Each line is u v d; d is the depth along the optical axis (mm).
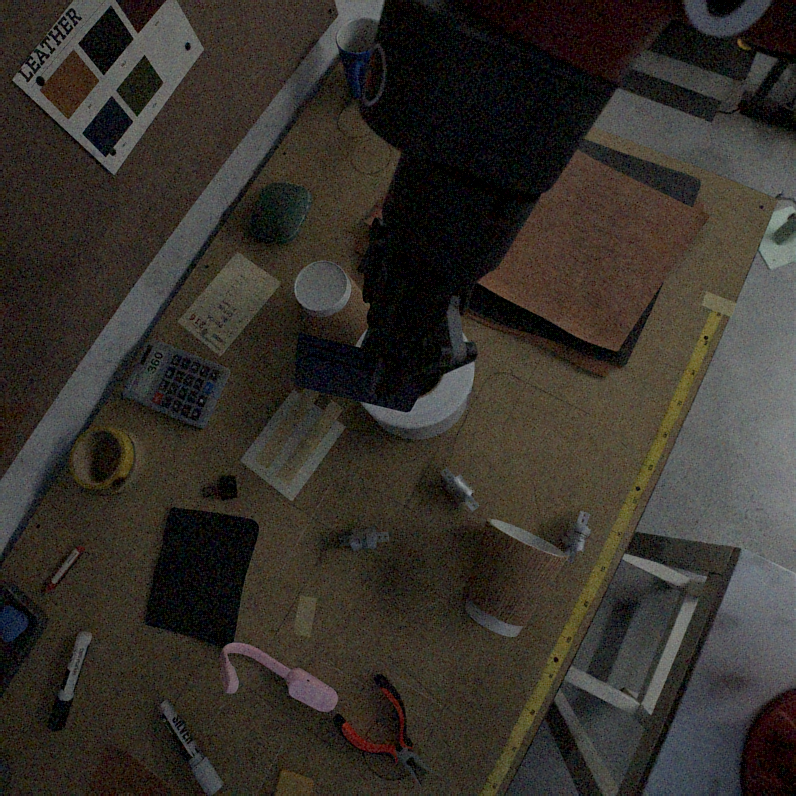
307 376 370
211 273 757
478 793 551
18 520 700
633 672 1321
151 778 588
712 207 695
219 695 607
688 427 1464
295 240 754
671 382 641
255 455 677
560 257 690
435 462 650
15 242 509
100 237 603
